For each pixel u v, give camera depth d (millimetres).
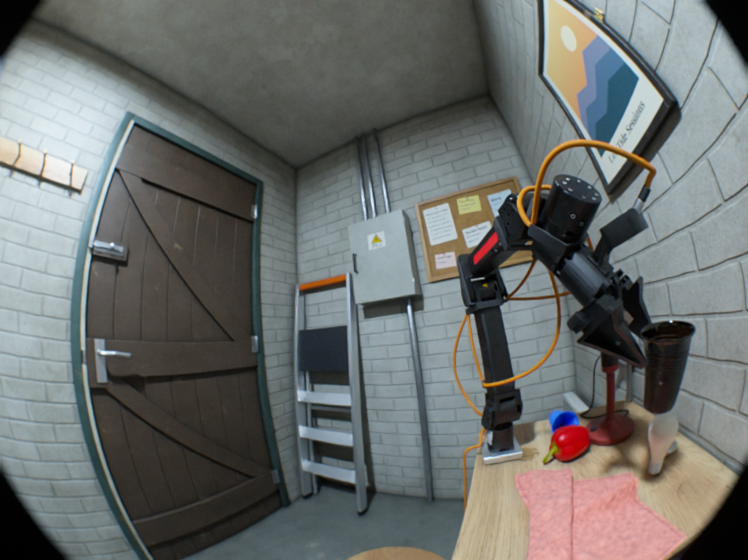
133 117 711
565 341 943
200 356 933
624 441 252
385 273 1293
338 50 988
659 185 245
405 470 1144
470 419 1070
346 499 1111
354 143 1714
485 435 536
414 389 1230
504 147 1228
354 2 730
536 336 1015
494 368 448
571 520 139
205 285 1051
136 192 763
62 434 251
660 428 145
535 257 298
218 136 1236
